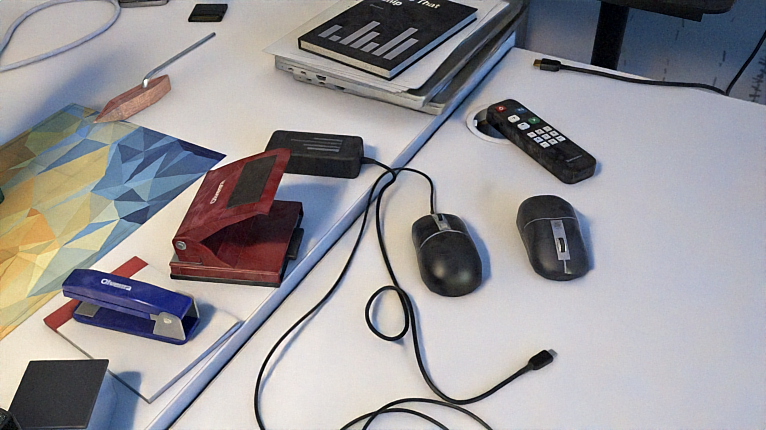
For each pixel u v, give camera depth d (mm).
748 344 680
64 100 996
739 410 626
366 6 1060
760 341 682
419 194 856
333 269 765
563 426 618
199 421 628
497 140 933
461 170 890
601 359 670
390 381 656
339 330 702
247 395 648
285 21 1164
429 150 923
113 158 890
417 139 915
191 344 661
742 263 760
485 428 618
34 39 1134
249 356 681
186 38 1127
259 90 1006
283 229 756
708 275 748
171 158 888
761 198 839
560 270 738
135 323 672
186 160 884
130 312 657
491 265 765
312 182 848
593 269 758
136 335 668
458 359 673
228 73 1043
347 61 960
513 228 808
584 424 619
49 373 591
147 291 654
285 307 726
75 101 993
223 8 1190
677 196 845
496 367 666
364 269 764
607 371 660
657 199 841
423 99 912
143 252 764
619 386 647
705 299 723
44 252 765
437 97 944
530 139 898
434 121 946
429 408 634
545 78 1051
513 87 1034
